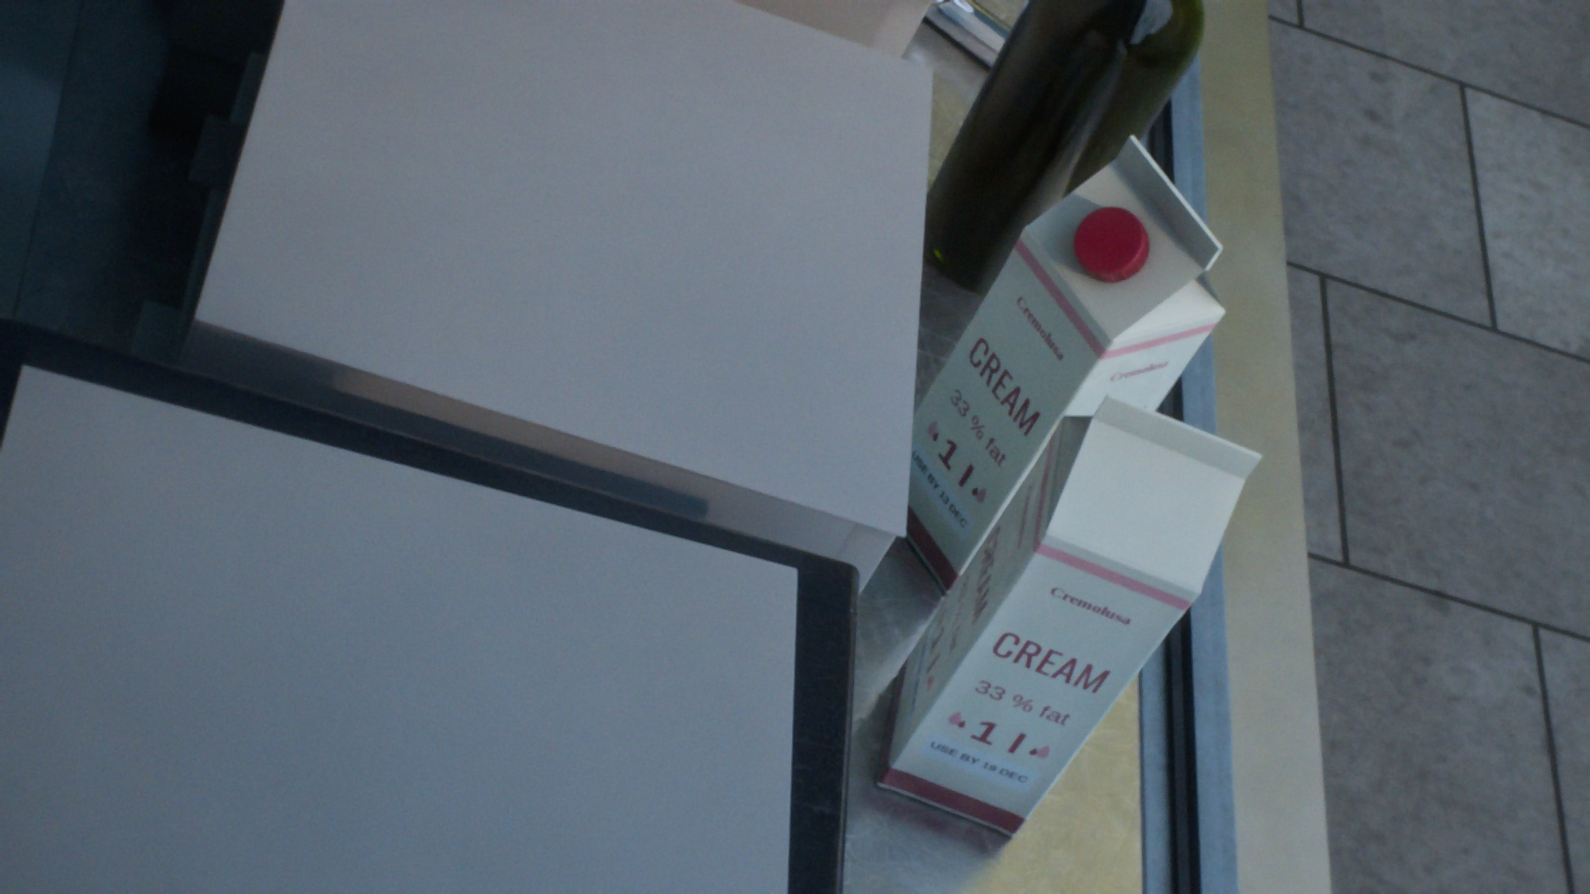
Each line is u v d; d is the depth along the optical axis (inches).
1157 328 53.46
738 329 47.99
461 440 45.63
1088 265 52.87
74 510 35.45
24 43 58.44
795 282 49.13
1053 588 50.25
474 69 49.62
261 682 34.86
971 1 68.38
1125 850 55.63
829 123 51.91
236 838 33.45
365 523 36.85
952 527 57.40
